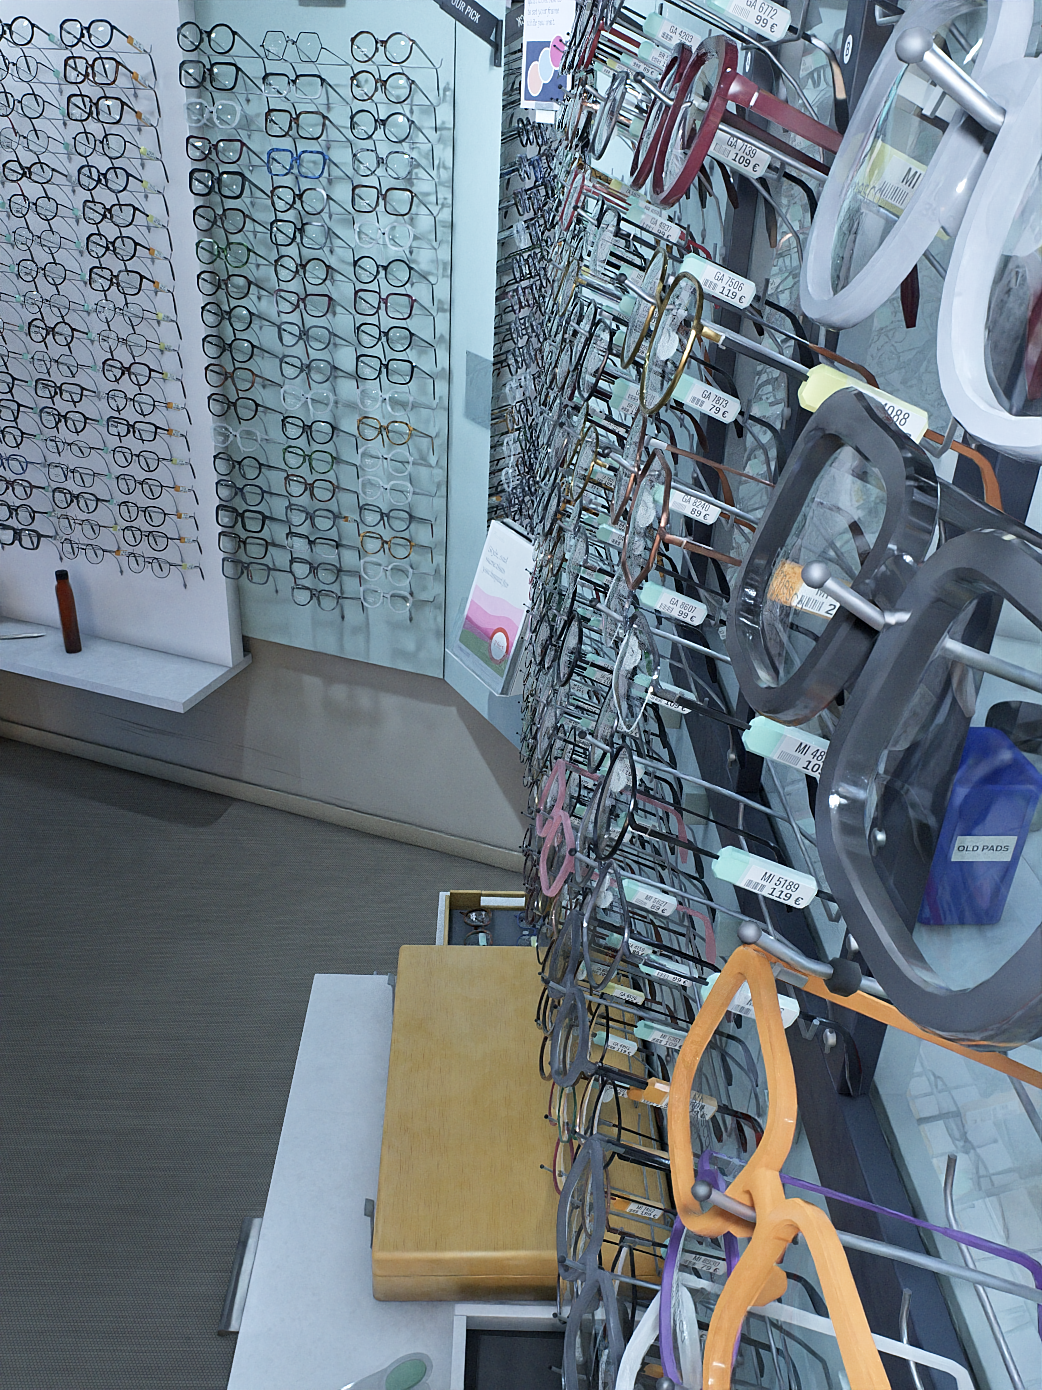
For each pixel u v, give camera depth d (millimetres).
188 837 3046
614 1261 605
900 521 162
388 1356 1060
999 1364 465
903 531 161
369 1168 1243
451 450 2468
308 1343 1067
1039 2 863
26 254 2574
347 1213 1192
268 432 2621
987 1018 117
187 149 2244
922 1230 529
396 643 2754
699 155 334
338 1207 1198
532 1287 1104
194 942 2678
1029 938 114
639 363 637
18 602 3060
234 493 2561
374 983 1500
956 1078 652
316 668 2931
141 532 2641
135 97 2317
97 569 2911
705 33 1211
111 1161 2128
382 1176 1152
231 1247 1984
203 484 2681
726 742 904
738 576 222
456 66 2128
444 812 2992
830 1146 592
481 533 2421
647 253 1610
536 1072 1284
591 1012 838
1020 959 115
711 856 454
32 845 2980
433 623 2692
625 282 410
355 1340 1072
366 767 3018
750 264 949
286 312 2315
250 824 3113
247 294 2337
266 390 2575
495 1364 1036
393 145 2236
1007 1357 298
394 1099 1240
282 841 3051
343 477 2604
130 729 3265
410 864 2989
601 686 2016
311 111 2133
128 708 3231
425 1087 1257
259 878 2905
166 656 2937
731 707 968
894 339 980
